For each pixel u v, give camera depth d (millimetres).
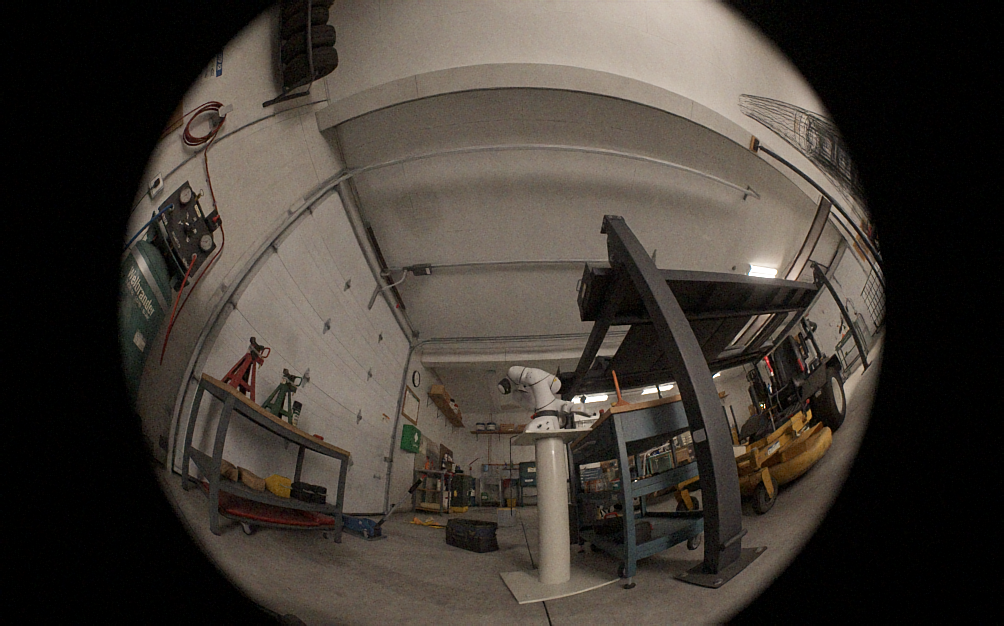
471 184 2314
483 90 1554
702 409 631
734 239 2538
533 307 3751
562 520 818
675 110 1283
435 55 1247
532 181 2291
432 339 4060
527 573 751
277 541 382
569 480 2438
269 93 639
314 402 1567
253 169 845
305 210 1479
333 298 1973
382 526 1536
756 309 1803
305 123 1197
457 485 4480
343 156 1889
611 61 1222
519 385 1617
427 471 3504
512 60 1331
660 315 948
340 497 964
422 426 4196
